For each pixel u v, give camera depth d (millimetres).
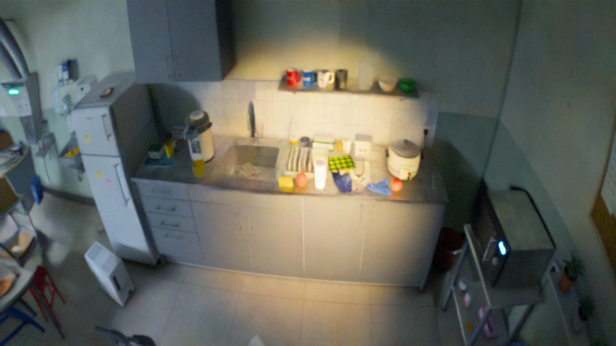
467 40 2227
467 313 2194
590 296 1134
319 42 2336
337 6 2201
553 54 1646
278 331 2419
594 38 1110
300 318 2516
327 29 2285
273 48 2378
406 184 2318
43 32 2193
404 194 2232
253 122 2685
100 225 3120
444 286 2755
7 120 2819
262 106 2610
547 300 1620
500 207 1853
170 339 2267
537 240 1628
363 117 2597
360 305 2621
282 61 2423
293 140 2626
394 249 2476
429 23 2201
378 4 2171
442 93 2449
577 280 1315
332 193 2223
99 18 2251
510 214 1803
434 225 2336
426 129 2584
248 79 2509
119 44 2384
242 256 2635
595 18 1049
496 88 2380
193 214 2453
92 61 2455
